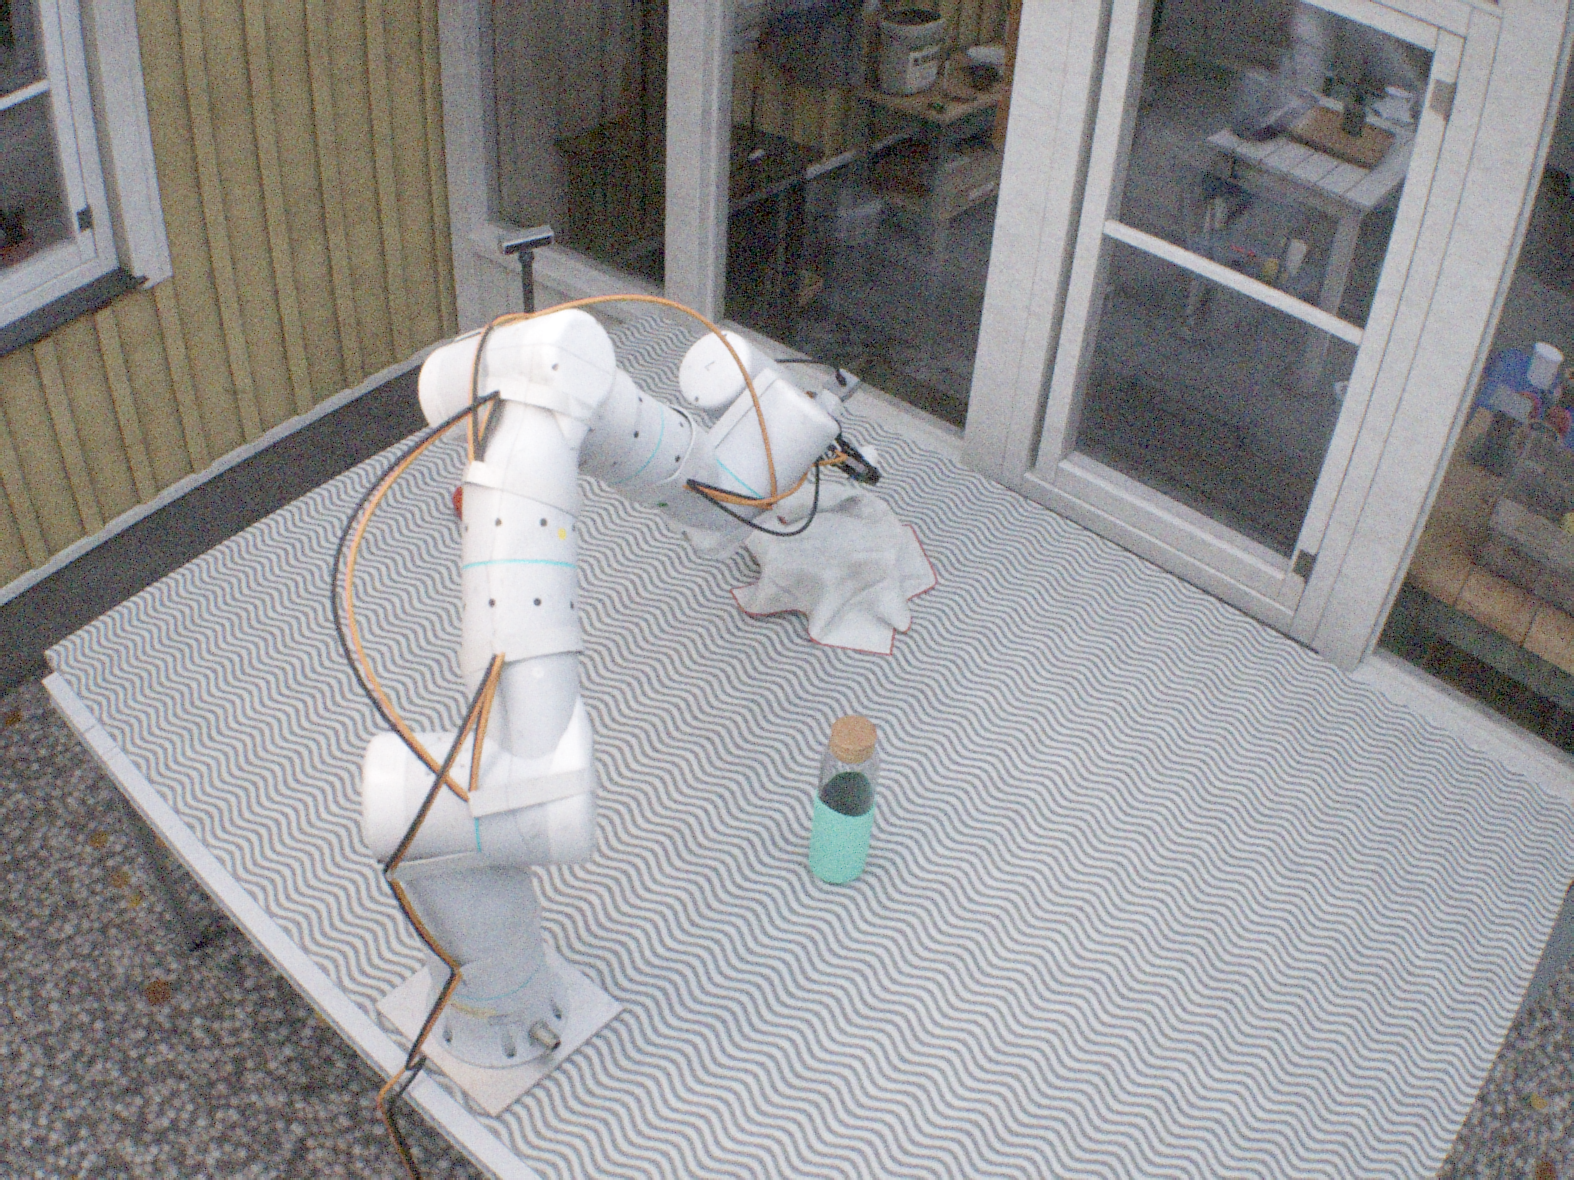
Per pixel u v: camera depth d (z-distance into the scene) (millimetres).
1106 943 1536
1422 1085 1368
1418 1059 1396
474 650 1166
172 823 1598
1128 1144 1331
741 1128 1343
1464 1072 1376
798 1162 1314
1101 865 1624
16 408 2483
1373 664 2157
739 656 1876
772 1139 1334
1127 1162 1314
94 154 2417
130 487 2835
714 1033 1431
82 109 2336
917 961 1513
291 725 1736
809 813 1674
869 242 4164
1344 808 1698
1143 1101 1372
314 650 1844
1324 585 2115
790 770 1725
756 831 1649
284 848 1582
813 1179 1299
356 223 3013
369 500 2101
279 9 2527
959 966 1509
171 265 2650
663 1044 1417
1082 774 1737
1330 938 1537
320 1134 2057
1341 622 2130
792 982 1486
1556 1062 2181
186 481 2944
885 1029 1443
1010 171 2128
